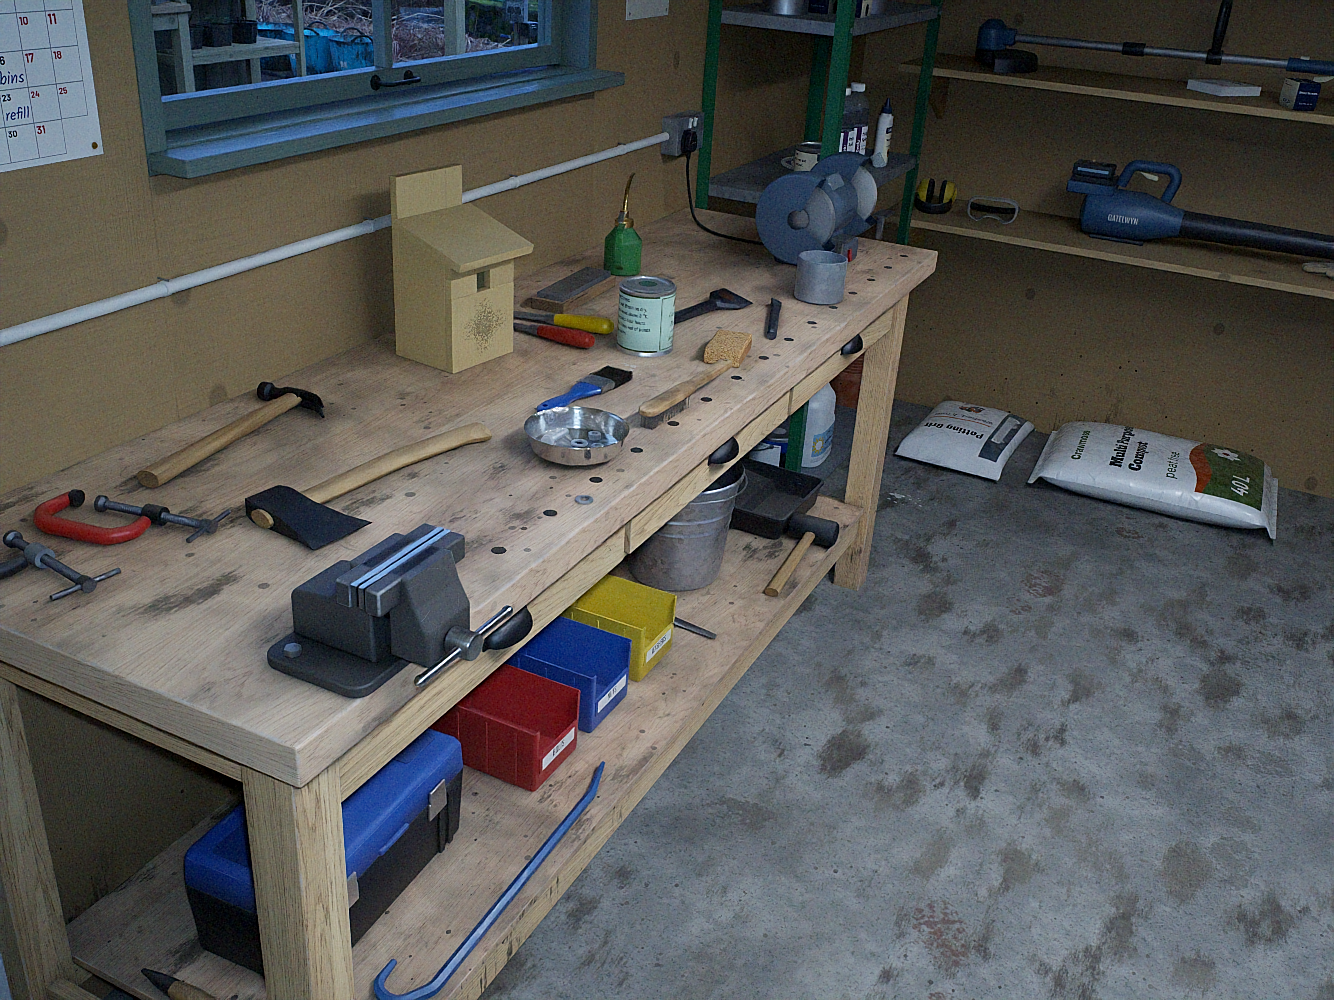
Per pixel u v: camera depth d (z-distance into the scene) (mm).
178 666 1274
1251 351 3956
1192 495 3727
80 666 1280
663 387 2056
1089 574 3453
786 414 2414
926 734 2747
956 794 2569
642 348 2173
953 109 4086
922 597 3282
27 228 1524
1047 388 4293
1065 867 2395
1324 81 3418
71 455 1667
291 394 1868
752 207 3605
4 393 1552
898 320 2964
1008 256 4185
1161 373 4105
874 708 2822
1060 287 4146
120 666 1267
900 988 2105
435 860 1965
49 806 1786
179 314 1775
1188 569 3516
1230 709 2908
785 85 3599
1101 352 4166
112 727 1858
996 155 4080
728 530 3028
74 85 1532
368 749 1382
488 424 1874
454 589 1270
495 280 2068
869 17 3088
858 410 3093
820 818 2477
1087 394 4240
